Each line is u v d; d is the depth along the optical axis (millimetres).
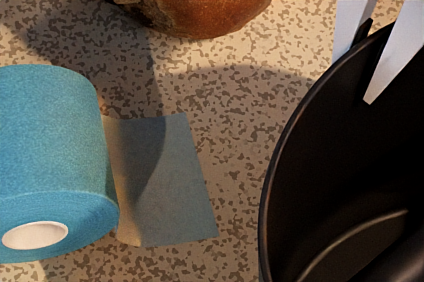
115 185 530
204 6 548
